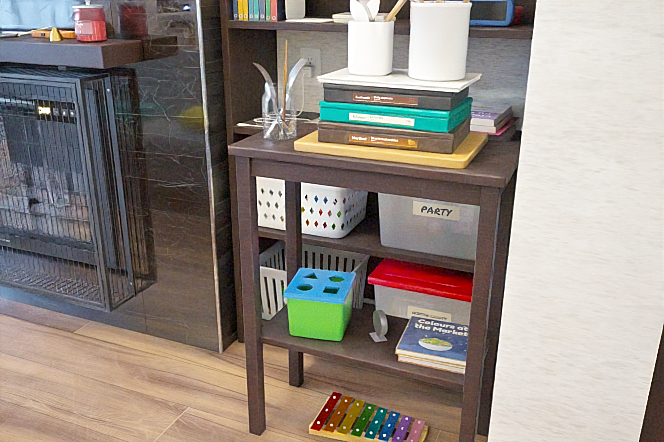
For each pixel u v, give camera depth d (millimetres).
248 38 1950
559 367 1324
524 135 1200
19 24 2027
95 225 2009
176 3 1784
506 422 1415
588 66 1120
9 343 2204
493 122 1663
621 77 1105
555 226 1233
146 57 1881
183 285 2116
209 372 2046
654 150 1122
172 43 1831
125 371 2051
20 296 2461
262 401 1744
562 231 1231
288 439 1753
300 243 1824
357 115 1390
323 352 1606
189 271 2086
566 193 1205
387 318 1759
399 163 1346
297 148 1436
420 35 1324
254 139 1537
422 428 1743
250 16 1828
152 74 1892
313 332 1650
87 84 1999
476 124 1684
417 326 1658
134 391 1953
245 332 1662
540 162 1205
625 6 1068
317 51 2067
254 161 1492
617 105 1122
